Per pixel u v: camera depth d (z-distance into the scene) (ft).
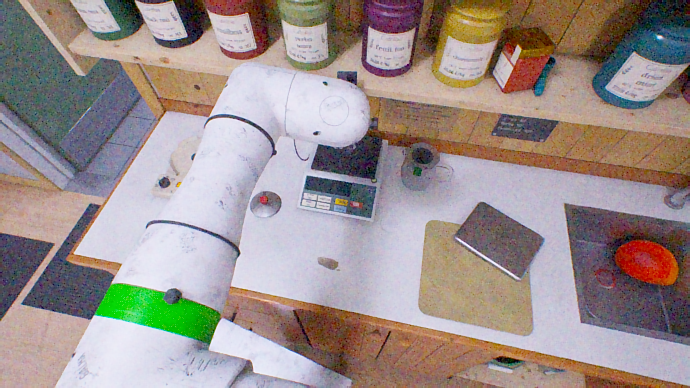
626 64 2.200
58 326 5.839
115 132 8.027
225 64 2.663
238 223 1.493
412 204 3.527
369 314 2.975
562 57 2.647
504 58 2.361
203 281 1.278
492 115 3.293
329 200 3.389
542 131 3.314
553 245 3.279
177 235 1.300
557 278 3.117
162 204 3.566
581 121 2.381
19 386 5.399
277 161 3.831
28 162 6.455
